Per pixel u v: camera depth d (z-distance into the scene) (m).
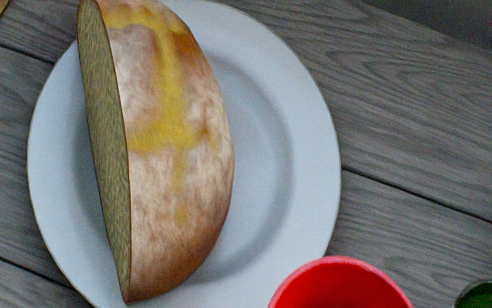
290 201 0.646
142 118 0.563
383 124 0.712
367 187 0.683
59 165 0.627
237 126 0.681
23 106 0.669
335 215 0.640
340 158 0.662
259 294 0.605
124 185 0.563
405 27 0.762
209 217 0.588
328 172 0.657
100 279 0.592
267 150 0.676
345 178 0.684
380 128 0.710
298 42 0.736
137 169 0.553
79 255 0.597
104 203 0.617
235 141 0.675
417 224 0.675
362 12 0.762
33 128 0.634
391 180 0.689
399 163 0.698
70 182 0.623
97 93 0.618
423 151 0.706
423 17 0.806
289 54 0.699
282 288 0.525
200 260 0.601
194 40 0.639
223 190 0.598
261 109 0.688
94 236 0.608
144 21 0.614
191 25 0.700
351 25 0.754
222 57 0.695
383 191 0.684
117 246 0.590
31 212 0.630
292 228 0.634
